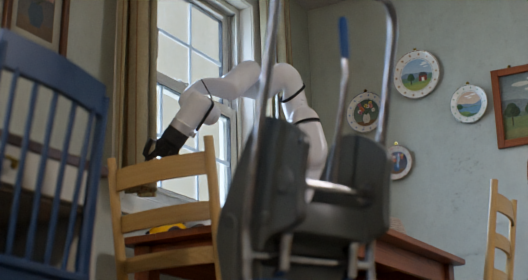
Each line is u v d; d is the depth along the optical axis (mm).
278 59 4177
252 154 1727
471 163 4191
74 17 3119
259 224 1756
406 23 4544
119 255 2657
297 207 1676
